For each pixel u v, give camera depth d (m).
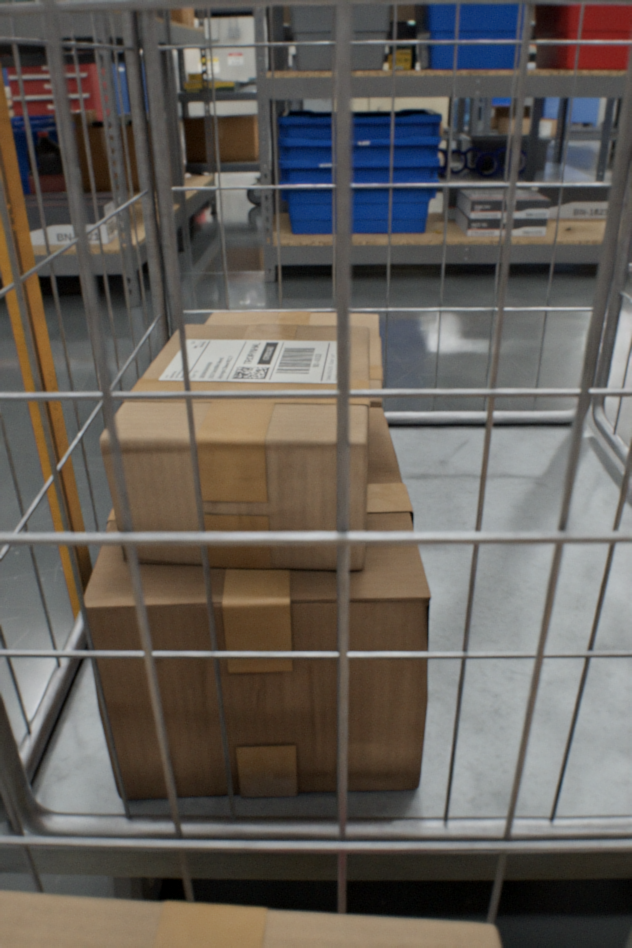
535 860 0.594
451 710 0.721
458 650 0.795
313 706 0.588
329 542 0.288
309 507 0.541
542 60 2.861
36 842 0.381
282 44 1.014
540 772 0.655
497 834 0.583
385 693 0.584
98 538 0.289
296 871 0.605
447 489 1.092
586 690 0.740
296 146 2.730
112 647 0.556
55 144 3.409
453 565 0.929
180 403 0.575
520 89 0.342
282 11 3.090
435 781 0.650
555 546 0.294
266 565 0.567
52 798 0.639
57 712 0.710
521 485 1.099
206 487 0.538
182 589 0.553
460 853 0.591
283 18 3.110
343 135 0.223
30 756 0.655
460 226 2.993
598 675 0.758
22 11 0.326
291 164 2.756
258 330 0.726
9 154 0.725
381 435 0.772
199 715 0.589
